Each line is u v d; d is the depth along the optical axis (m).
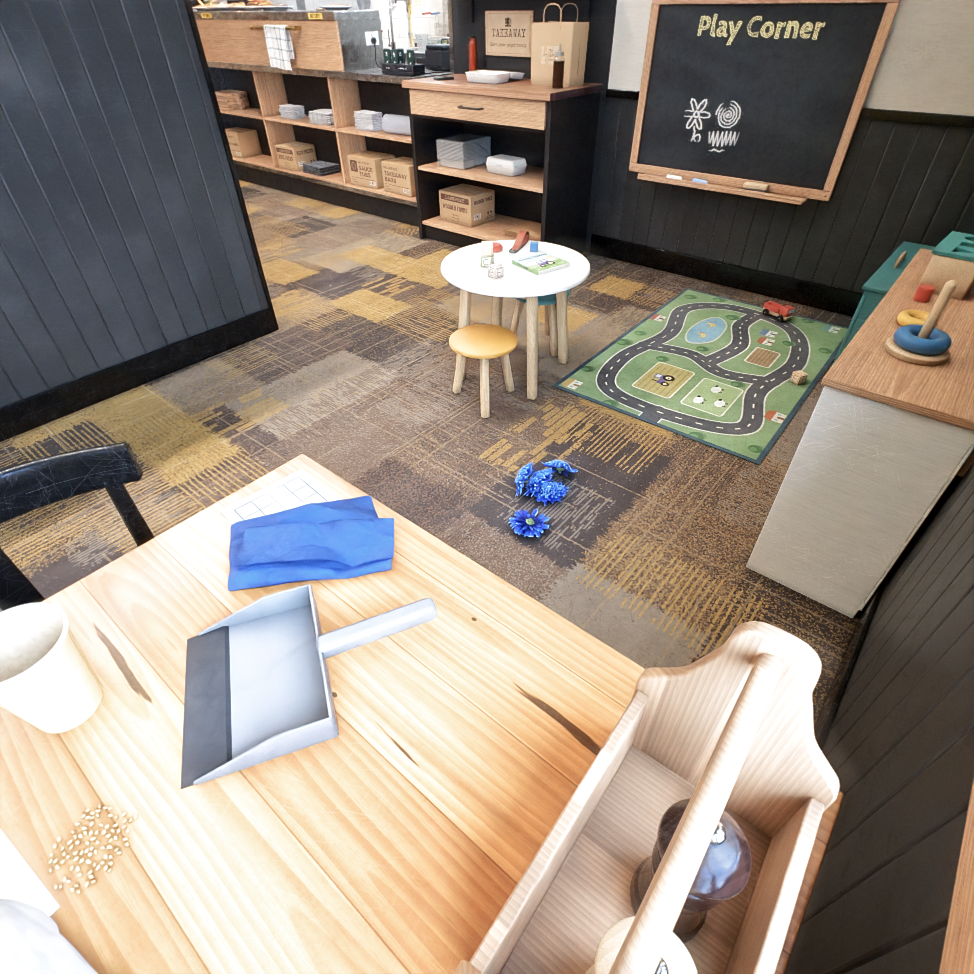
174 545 0.743
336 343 2.801
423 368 2.601
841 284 2.937
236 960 0.420
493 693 0.580
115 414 2.334
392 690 0.583
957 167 2.440
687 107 2.949
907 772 0.627
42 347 2.179
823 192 2.753
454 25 3.568
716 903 0.353
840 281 2.933
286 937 0.430
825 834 0.479
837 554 1.462
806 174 2.769
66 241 2.102
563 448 2.126
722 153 2.954
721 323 2.917
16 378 2.156
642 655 1.452
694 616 1.542
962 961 0.302
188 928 0.435
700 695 0.425
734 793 0.465
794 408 2.308
